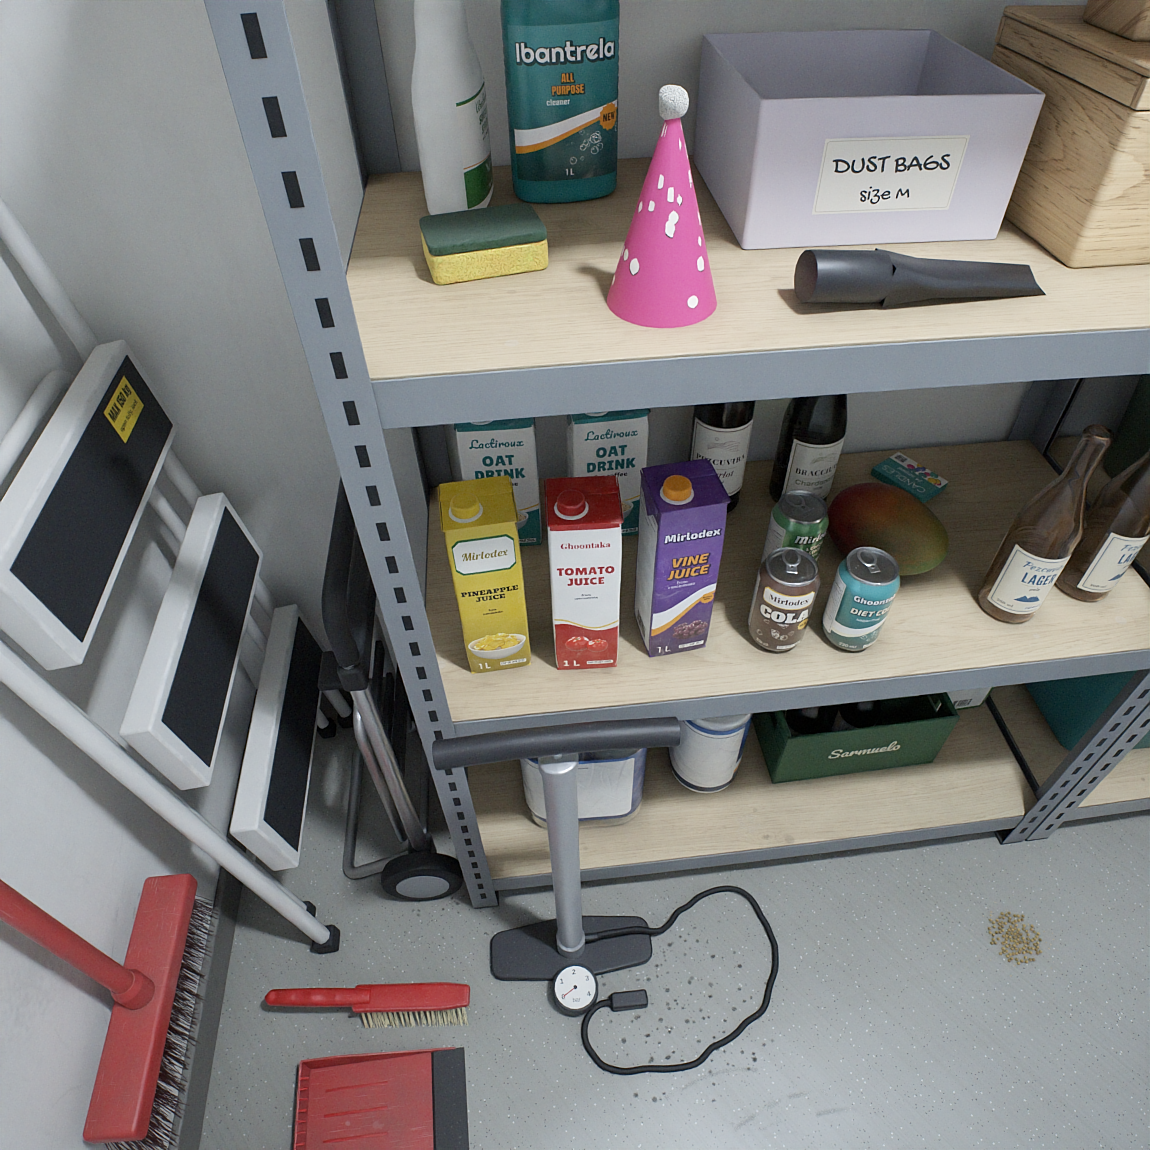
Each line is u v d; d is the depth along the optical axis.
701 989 1.122
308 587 1.251
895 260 0.567
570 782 0.770
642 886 1.229
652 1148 0.989
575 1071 1.053
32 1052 0.718
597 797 1.118
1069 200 0.611
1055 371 0.581
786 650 0.891
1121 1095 1.008
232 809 1.258
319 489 1.111
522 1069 1.056
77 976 0.804
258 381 0.977
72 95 0.730
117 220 0.819
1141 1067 1.029
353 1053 1.073
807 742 1.153
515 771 1.264
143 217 0.820
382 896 1.226
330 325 0.493
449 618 0.935
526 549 1.013
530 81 0.650
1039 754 1.260
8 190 0.783
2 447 0.735
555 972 1.129
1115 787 1.215
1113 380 1.114
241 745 1.330
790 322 0.568
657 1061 1.059
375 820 1.316
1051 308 0.579
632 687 0.861
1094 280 0.610
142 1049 0.782
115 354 0.828
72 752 0.841
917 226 0.648
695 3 0.732
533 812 1.171
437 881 1.162
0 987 0.687
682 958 1.153
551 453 1.108
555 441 1.094
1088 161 0.586
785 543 0.896
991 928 1.168
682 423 1.094
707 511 0.738
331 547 0.843
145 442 0.852
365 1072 1.053
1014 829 1.217
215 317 0.910
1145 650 0.881
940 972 1.127
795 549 0.843
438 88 0.623
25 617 0.636
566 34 0.626
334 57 0.734
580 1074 1.051
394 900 1.221
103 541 0.747
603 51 0.643
